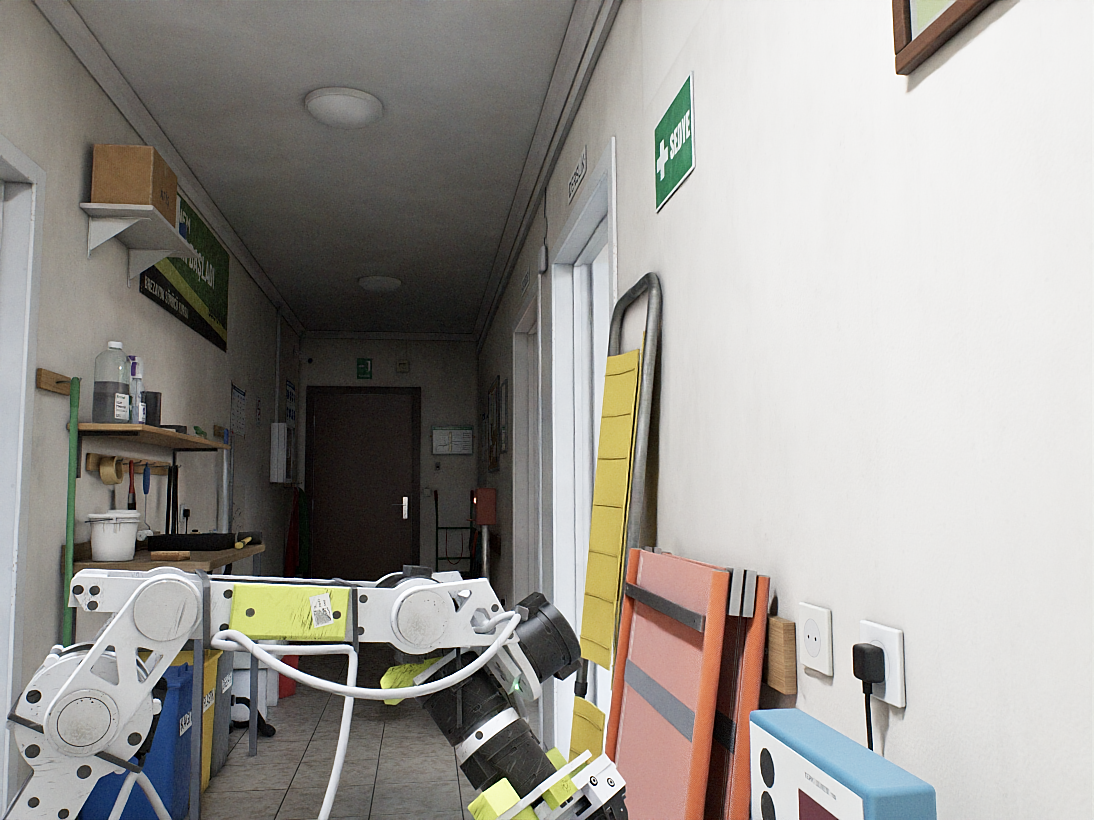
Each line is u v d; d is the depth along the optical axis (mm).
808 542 1180
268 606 620
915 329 926
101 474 3054
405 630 656
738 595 1248
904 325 947
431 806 3129
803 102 1205
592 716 2096
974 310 826
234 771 3528
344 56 3018
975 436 823
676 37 1822
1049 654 721
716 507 1553
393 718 4354
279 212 4700
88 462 2995
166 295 3904
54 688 563
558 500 3438
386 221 4872
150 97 3315
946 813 861
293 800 3193
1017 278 765
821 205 1148
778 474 1282
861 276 1042
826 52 1136
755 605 1256
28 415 2528
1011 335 773
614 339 2280
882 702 985
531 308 4392
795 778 806
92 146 3025
